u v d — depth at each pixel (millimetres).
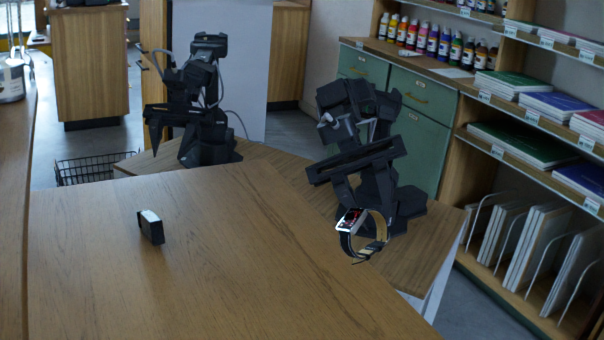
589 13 1640
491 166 2217
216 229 863
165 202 933
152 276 723
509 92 1699
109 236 807
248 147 1694
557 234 1808
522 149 1712
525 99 1632
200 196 968
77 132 3237
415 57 2286
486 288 1978
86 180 2605
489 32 2153
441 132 2023
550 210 1688
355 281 759
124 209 894
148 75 2344
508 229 1943
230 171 1085
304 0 3722
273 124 3679
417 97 2137
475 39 2244
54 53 2924
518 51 1947
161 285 706
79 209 876
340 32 3357
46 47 3044
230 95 2275
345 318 678
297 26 3702
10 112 674
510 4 1802
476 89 1810
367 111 855
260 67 2288
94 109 3240
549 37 1562
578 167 1625
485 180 2243
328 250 834
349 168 676
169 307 664
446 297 1945
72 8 2833
